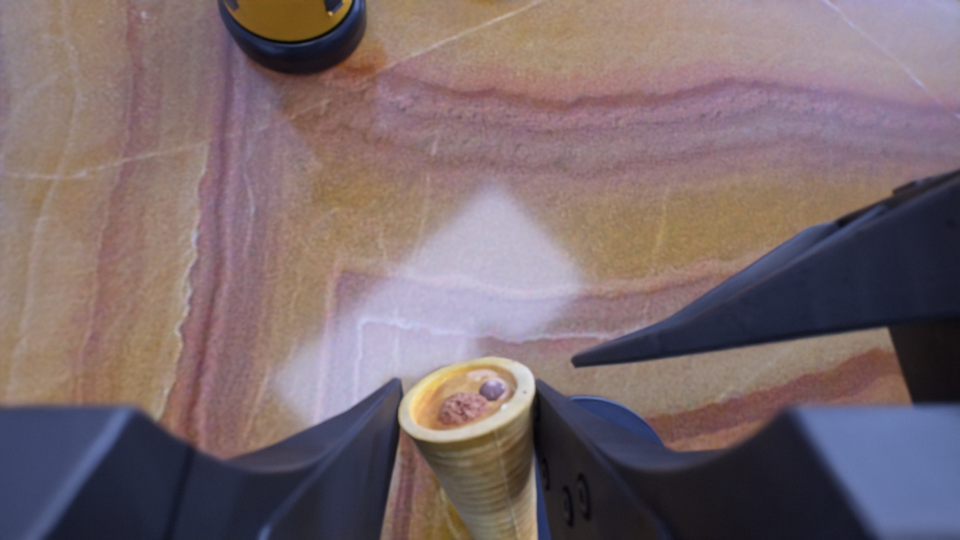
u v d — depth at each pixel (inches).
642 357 4.26
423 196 10.92
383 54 11.55
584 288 10.92
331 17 10.20
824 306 3.04
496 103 11.64
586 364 4.85
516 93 11.76
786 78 12.85
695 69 12.56
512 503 5.19
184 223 10.15
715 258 11.48
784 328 3.25
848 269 2.90
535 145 11.53
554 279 10.88
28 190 9.91
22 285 9.52
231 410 9.50
